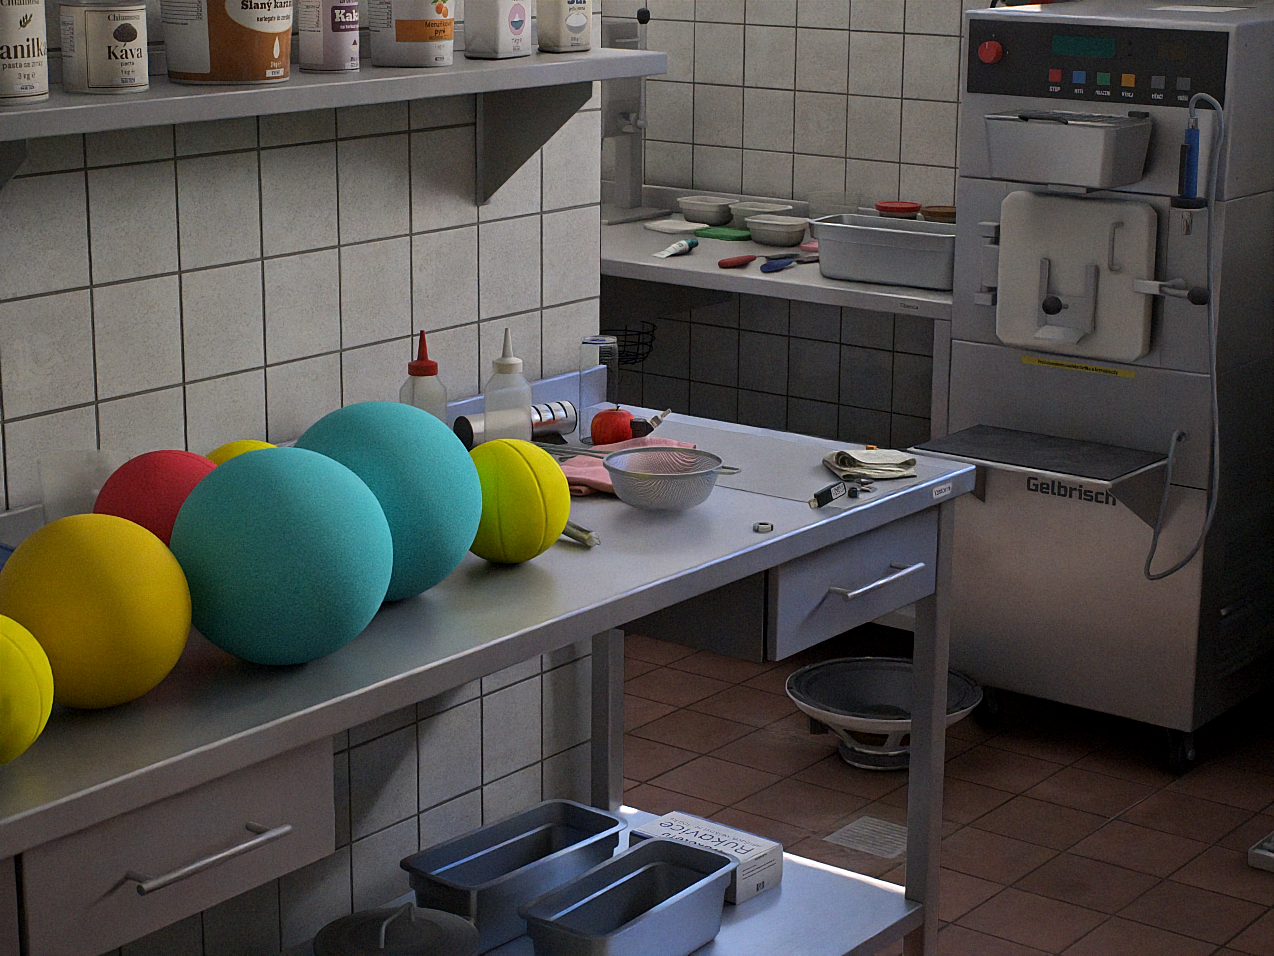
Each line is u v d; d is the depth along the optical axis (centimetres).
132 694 251.5
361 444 282.5
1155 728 513.5
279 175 338.8
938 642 367.1
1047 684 492.4
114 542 248.9
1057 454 465.5
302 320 346.6
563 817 383.8
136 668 248.4
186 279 328.1
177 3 303.2
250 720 252.4
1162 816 466.0
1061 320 468.7
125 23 290.8
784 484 349.9
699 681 540.3
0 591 249.2
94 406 318.8
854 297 511.3
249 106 299.7
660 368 637.0
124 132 315.8
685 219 602.3
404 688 267.8
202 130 326.3
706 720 515.8
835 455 353.1
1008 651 496.5
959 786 480.2
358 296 354.9
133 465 286.9
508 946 360.5
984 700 510.8
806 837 454.8
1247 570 484.0
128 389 323.0
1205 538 466.4
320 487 261.5
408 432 284.6
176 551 262.9
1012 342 476.8
